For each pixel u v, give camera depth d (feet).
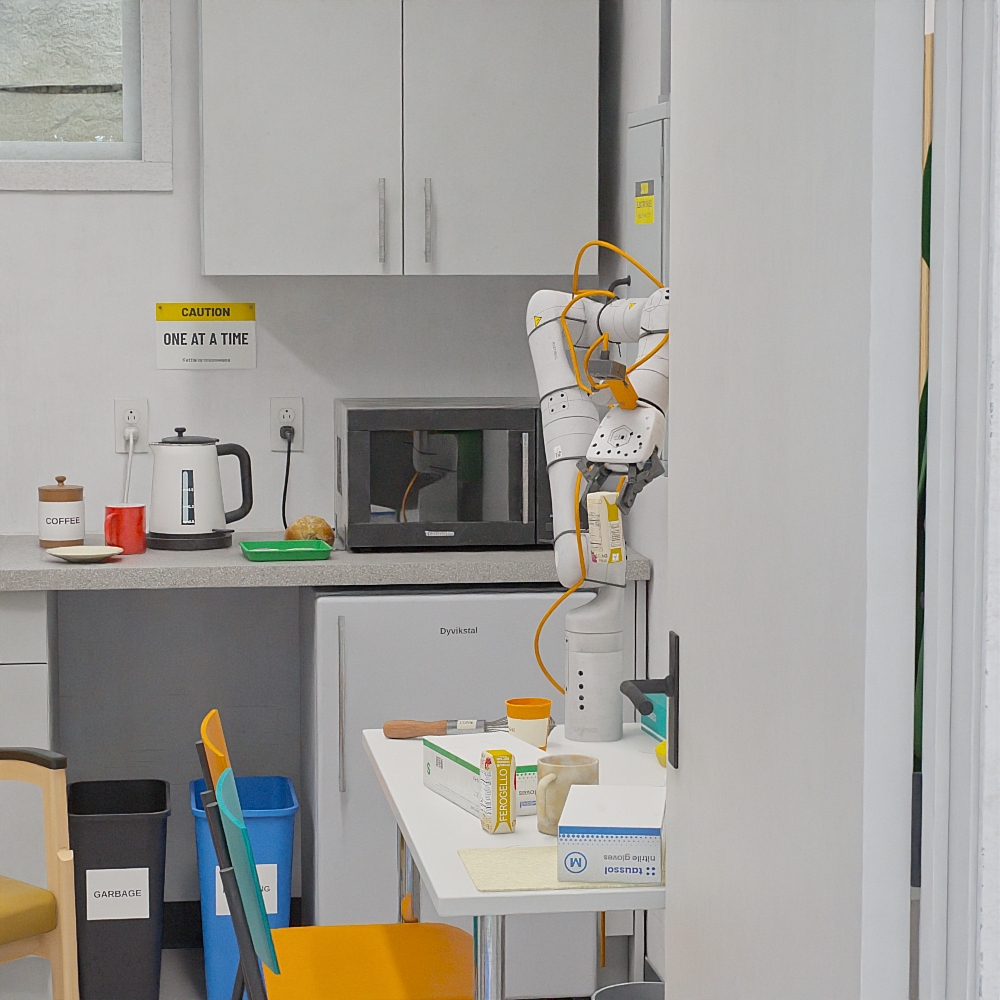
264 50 16.726
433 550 16.909
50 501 16.978
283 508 17.783
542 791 10.922
